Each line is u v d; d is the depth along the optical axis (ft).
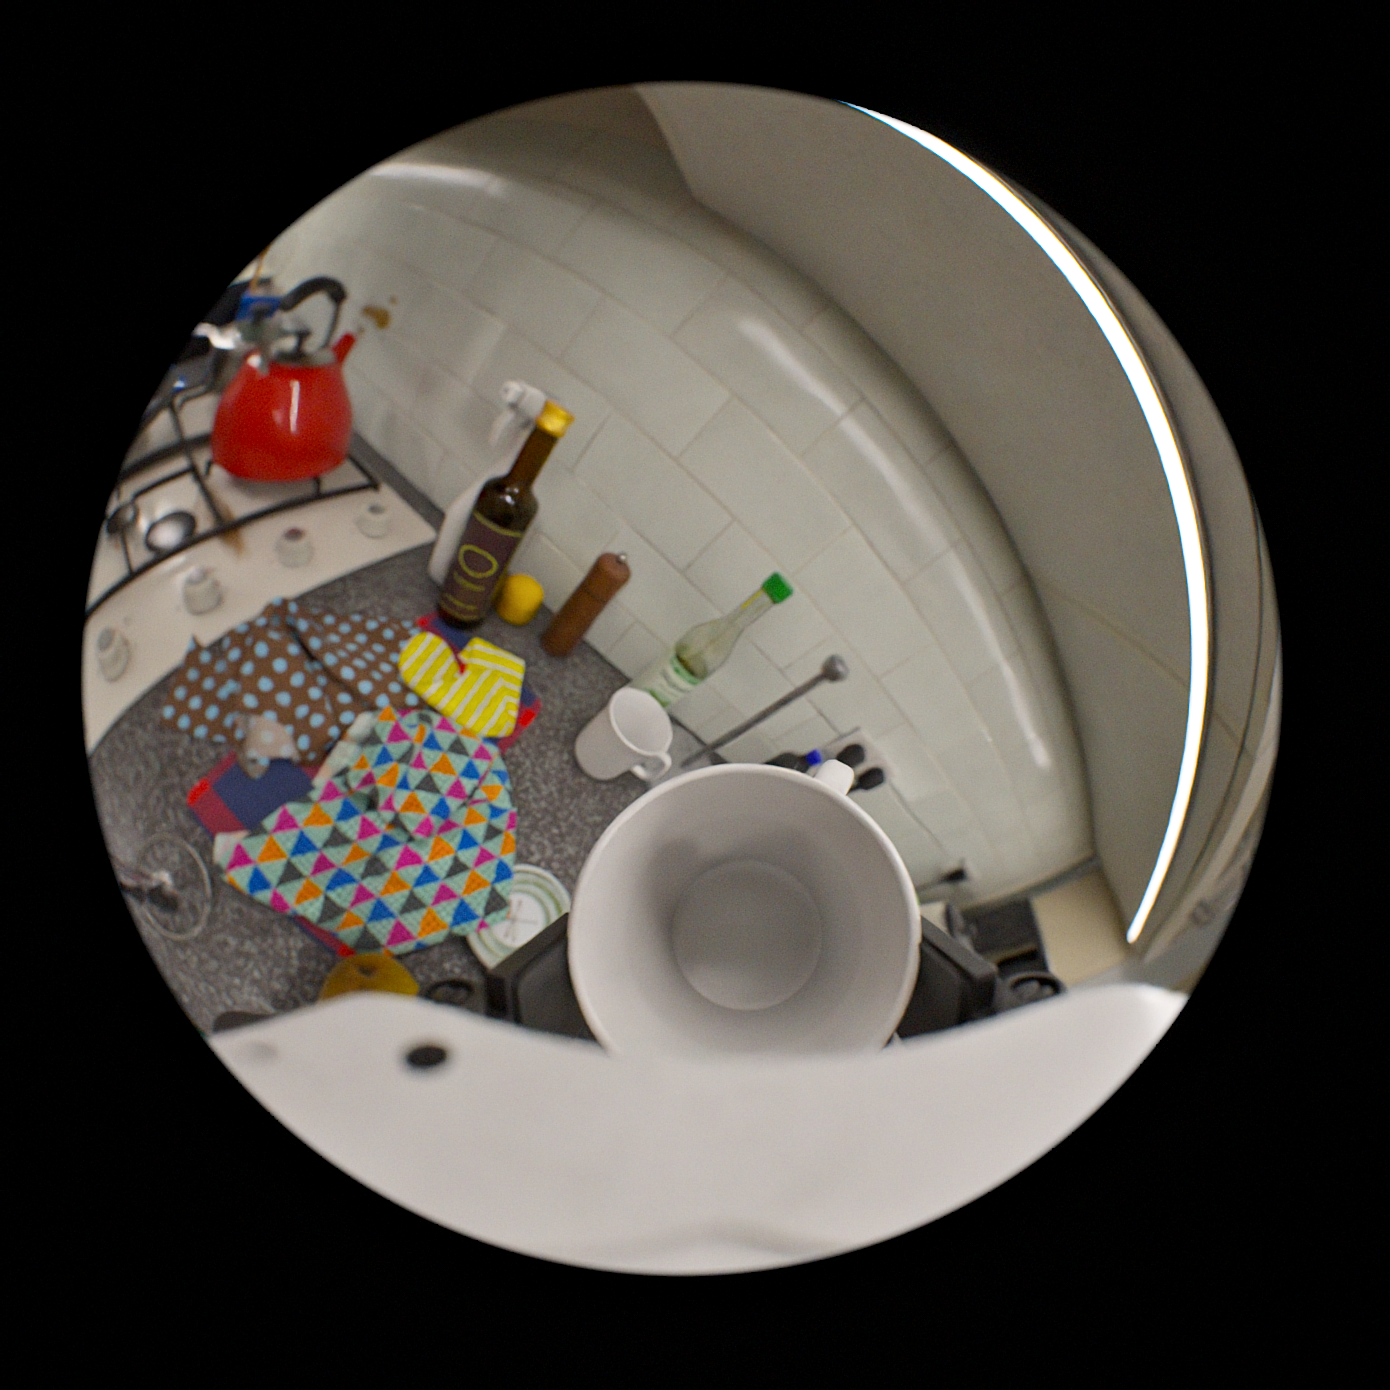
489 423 1.230
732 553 1.358
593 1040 0.737
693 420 1.107
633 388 1.076
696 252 0.748
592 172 0.541
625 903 0.306
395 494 1.309
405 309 0.921
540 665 1.455
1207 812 0.318
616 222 0.695
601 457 1.247
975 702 1.432
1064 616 0.939
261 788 0.535
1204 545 0.194
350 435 0.946
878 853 0.243
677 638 1.634
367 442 1.331
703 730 1.917
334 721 0.706
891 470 1.039
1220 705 0.253
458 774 0.908
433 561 1.219
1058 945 1.624
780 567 1.346
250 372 0.426
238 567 0.652
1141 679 0.587
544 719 1.320
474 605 1.159
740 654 1.605
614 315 0.925
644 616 1.609
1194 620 0.281
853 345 0.838
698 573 1.437
